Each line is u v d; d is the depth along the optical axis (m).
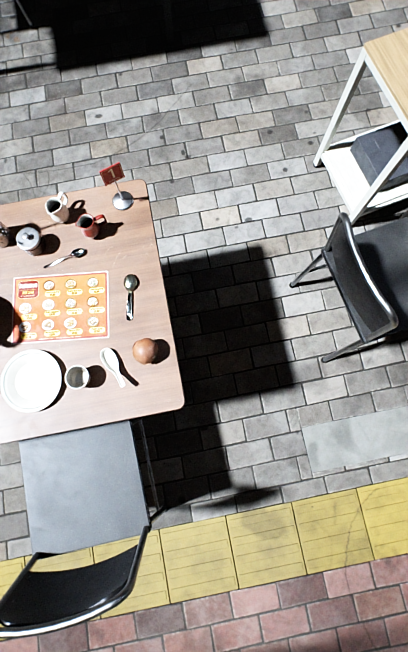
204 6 2.432
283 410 1.899
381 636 1.686
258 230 2.100
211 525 1.789
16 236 1.230
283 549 1.763
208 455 1.857
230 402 1.908
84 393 1.186
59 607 1.050
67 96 2.304
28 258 1.283
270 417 1.891
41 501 1.382
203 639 1.693
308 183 2.157
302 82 2.299
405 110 1.388
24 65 2.354
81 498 1.382
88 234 1.248
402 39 1.454
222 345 1.969
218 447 1.866
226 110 2.266
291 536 1.777
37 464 1.409
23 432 1.164
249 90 2.293
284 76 2.310
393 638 1.683
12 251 1.289
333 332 1.976
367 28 2.379
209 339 1.977
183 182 2.168
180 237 2.099
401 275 1.543
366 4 2.417
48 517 1.370
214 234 2.099
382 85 1.450
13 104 2.296
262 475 1.834
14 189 2.176
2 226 1.232
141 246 1.286
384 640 1.683
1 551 1.778
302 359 1.951
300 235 2.092
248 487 1.824
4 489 1.839
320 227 2.102
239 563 1.753
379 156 1.906
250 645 1.687
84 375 1.191
